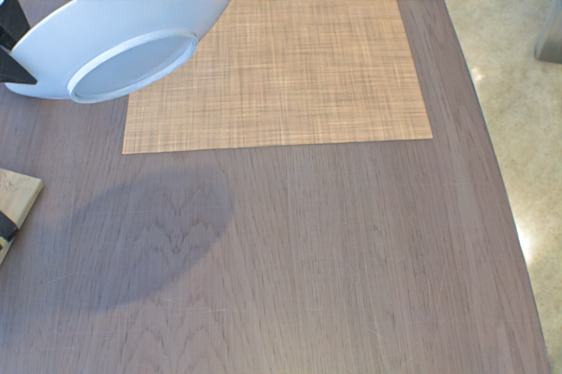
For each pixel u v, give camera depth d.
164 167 0.754
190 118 0.795
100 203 0.726
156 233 0.703
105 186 0.740
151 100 0.813
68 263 0.681
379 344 0.627
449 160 0.756
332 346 0.627
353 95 0.814
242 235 0.701
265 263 0.681
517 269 0.671
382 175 0.745
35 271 0.675
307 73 0.837
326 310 0.649
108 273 0.675
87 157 0.764
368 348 0.625
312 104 0.806
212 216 0.715
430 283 0.665
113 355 0.621
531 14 2.064
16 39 0.476
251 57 0.855
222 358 0.620
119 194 0.733
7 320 0.640
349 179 0.742
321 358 0.620
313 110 0.800
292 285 0.666
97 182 0.743
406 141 0.773
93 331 0.636
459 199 0.724
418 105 0.804
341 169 0.750
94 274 0.674
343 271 0.675
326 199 0.727
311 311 0.649
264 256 0.686
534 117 1.795
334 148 0.768
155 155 0.765
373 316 0.645
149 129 0.786
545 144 1.738
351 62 0.848
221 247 0.693
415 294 0.658
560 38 1.821
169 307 0.652
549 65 1.921
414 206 0.720
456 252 0.685
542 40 1.868
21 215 0.704
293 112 0.798
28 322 0.640
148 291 0.663
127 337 0.633
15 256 0.686
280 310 0.650
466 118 0.794
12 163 0.761
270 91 0.819
